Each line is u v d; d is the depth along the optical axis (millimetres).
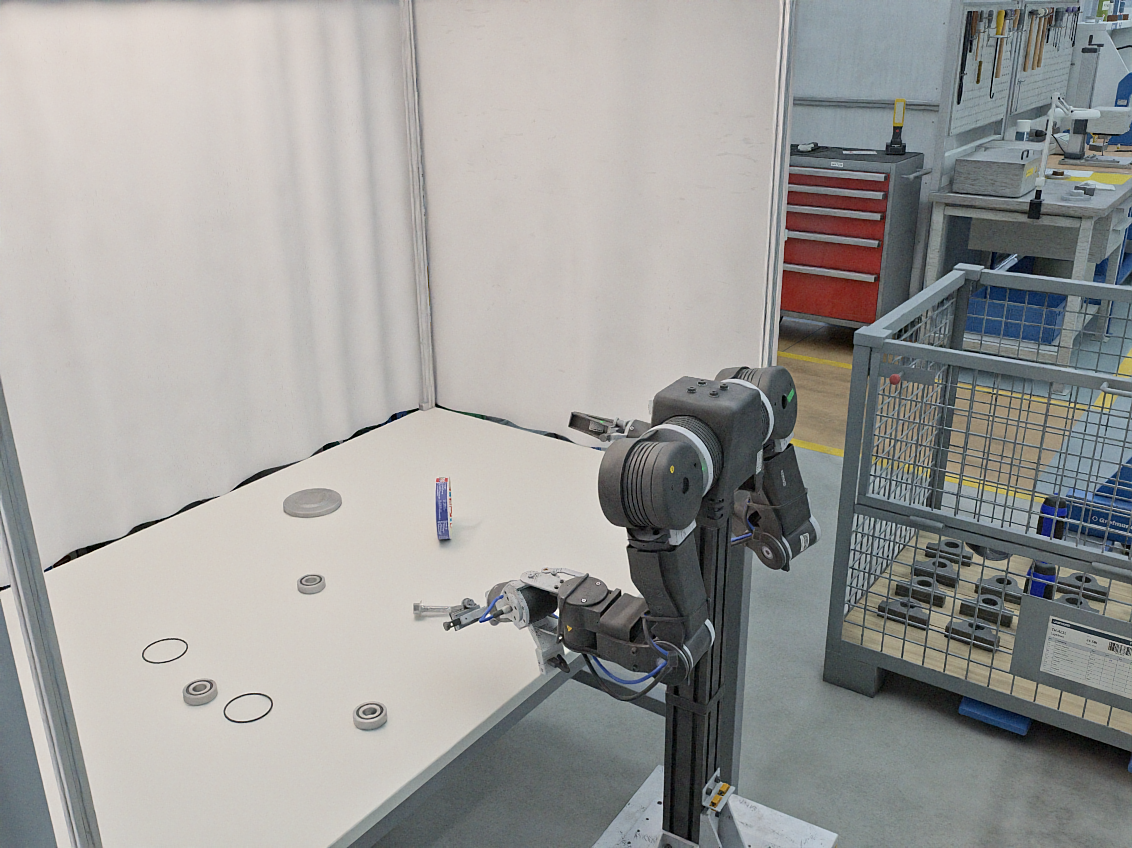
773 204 1910
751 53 1873
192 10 1892
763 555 1542
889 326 2569
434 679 1553
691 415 1295
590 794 2438
